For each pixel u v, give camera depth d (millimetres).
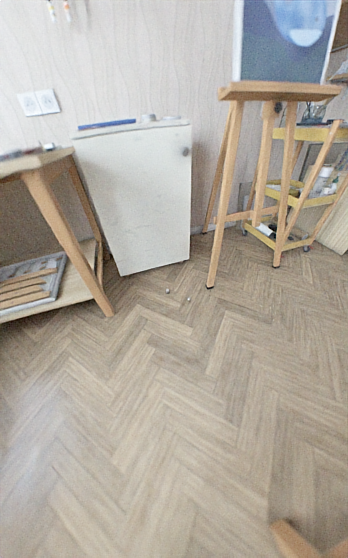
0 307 699
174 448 482
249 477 417
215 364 666
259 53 421
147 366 685
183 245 1002
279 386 577
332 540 317
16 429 536
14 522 377
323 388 551
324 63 469
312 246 1185
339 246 1080
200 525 361
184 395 594
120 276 1119
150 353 726
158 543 345
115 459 471
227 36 662
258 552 322
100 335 809
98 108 730
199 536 348
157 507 391
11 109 640
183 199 798
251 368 637
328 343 666
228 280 1007
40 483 434
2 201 864
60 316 912
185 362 684
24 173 375
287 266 1049
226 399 569
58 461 471
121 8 538
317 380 573
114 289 1035
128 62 648
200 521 366
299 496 377
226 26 639
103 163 599
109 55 618
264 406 539
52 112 685
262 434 484
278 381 590
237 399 565
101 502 403
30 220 983
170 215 839
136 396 603
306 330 723
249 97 481
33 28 514
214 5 587
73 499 409
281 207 811
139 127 550
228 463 444
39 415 568
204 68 725
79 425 542
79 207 1027
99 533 362
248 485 405
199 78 748
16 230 994
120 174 643
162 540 348
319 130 626
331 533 325
